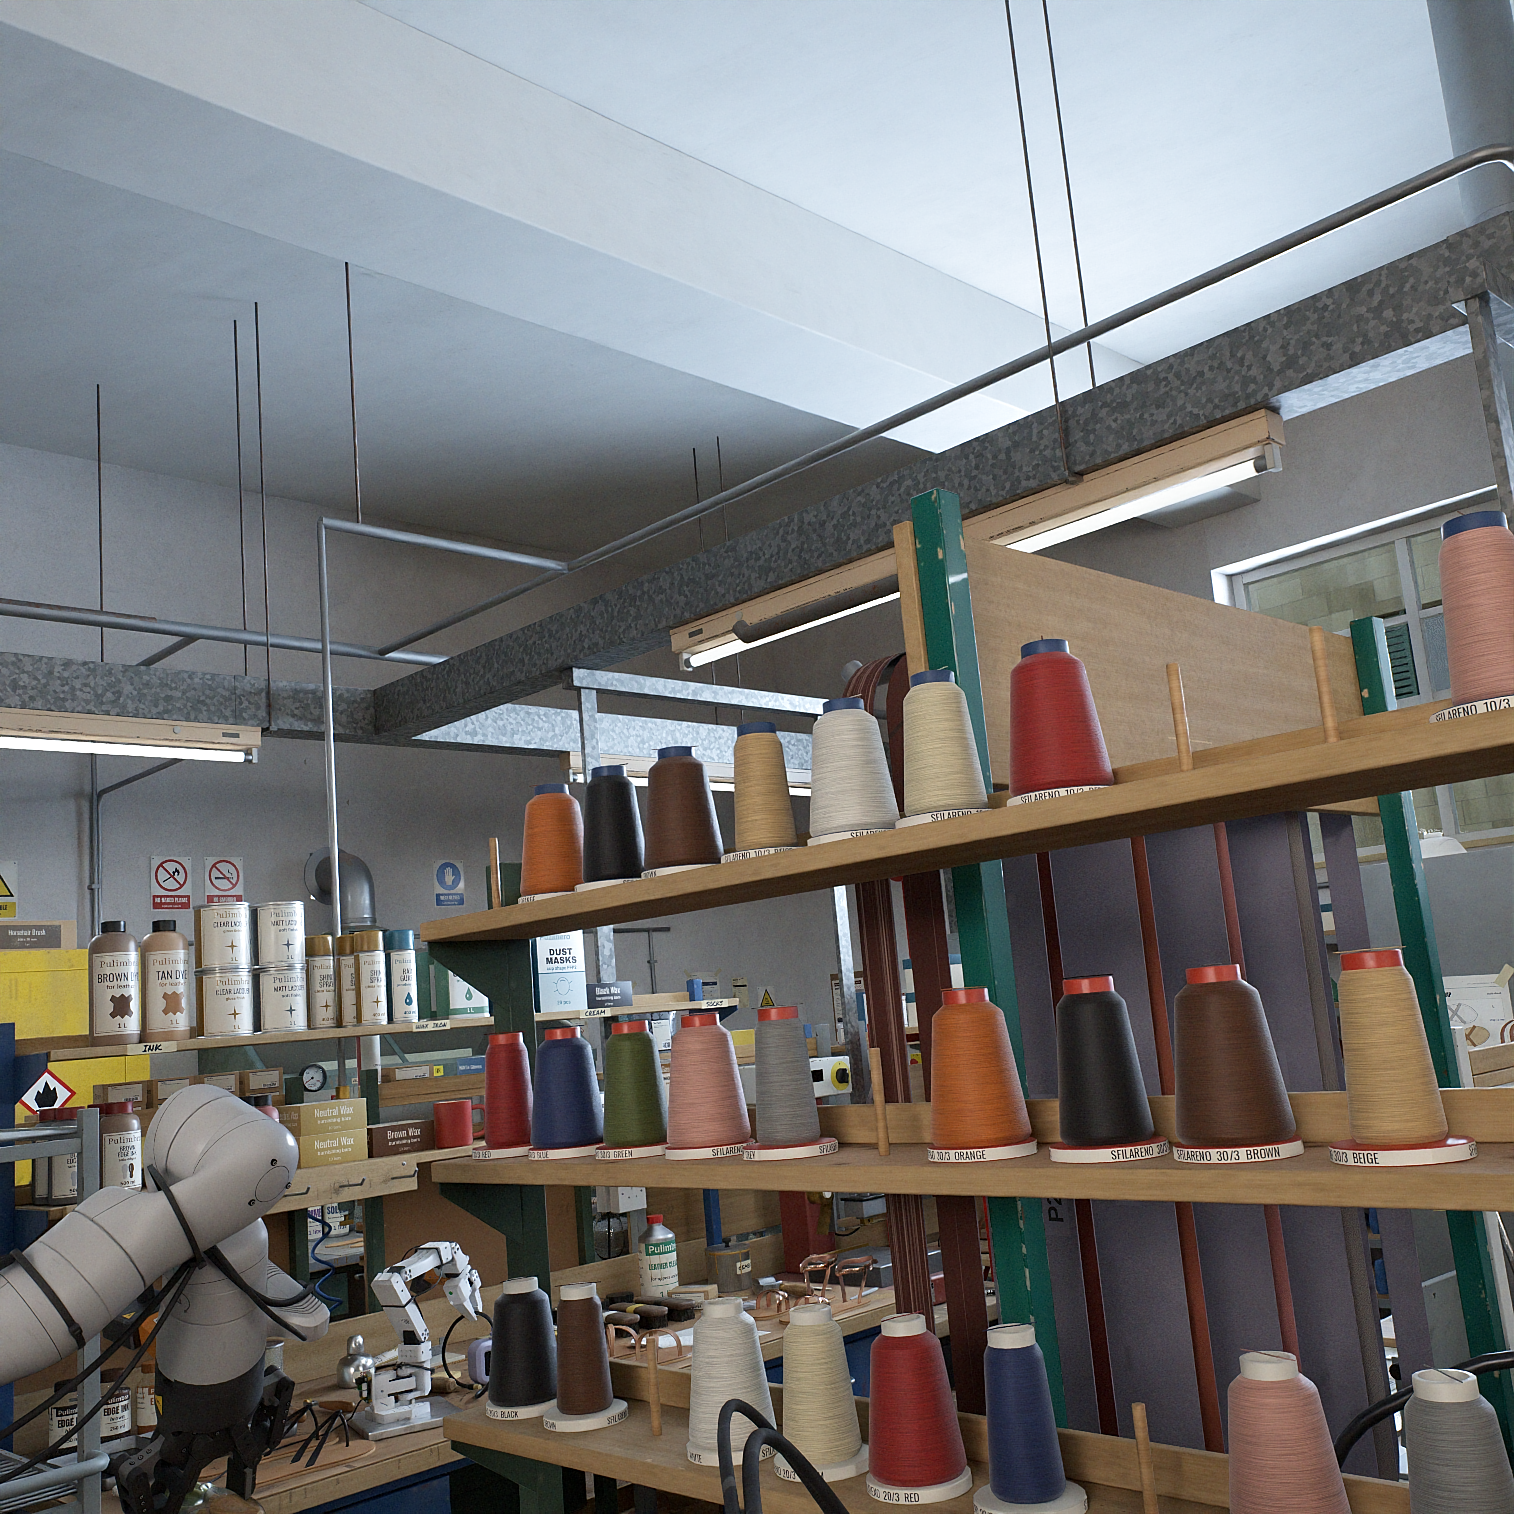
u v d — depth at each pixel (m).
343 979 3.185
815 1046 4.372
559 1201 3.650
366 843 6.038
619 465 6.033
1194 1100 0.857
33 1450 2.678
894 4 3.420
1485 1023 2.822
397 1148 3.138
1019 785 0.953
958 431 4.986
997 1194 0.919
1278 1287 1.528
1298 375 2.464
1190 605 1.554
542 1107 1.290
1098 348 5.290
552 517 6.567
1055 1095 1.304
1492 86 3.270
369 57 3.248
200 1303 1.031
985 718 1.262
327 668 3.397
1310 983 1.692
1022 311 4.972
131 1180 2.705
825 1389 1.069
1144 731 1.442
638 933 6.947
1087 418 2.753
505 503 6.346
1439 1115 0.783
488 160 3.433
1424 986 1.741
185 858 5.502
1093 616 1.415
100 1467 2.145
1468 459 5.439
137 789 5.427
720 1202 4.008
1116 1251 1.440
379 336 4.773
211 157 3.132
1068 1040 0.924
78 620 4.001
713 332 4.114
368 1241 3.271
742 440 5.887
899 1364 1.010
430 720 4.371
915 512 1.237
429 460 5.811
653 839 1.204
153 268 4.259
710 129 3.829
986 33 3.551
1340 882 1.816
